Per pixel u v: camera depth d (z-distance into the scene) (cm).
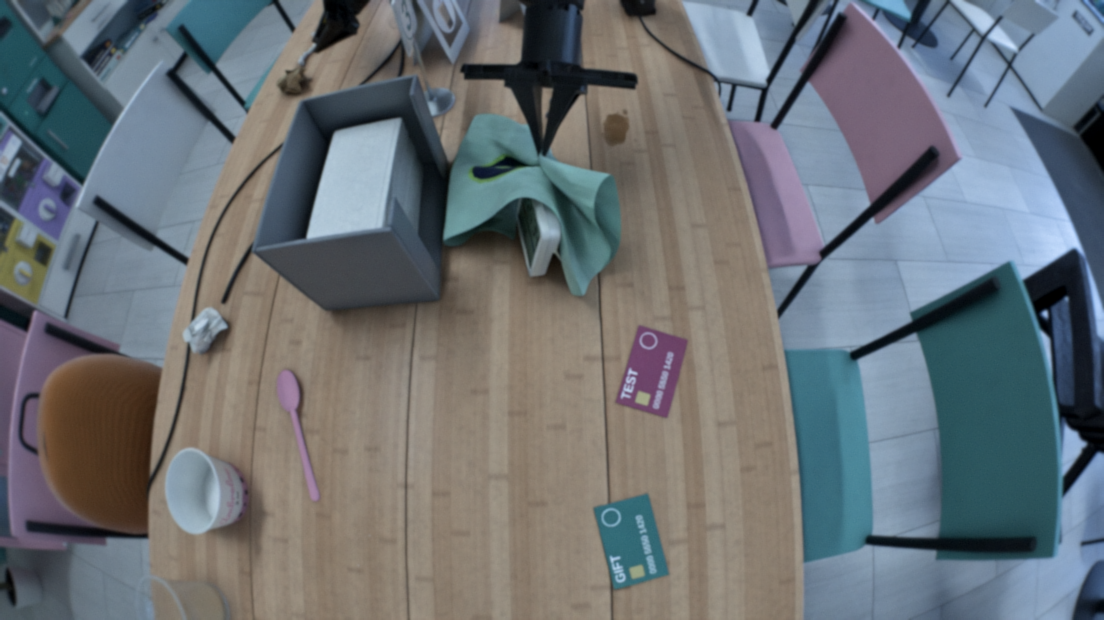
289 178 39.5
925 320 54.5
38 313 40.6
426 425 43.0
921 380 115.6
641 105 58.1
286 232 39.2
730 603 35.8
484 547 38.6
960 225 137.6
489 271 49.0
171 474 34.8
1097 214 145.3
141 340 124.9
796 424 69.4
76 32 101.0
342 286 42.2
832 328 123.0
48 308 115.9
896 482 104.7
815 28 182.5
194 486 37.9
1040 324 102.2
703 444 41.9
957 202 141.9
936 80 173.9
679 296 47.6
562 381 44.5
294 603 35.5
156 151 66.7
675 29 65.6
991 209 141.3
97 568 89.6
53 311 119.2
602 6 68.3
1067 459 98.6
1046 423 33.4
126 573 91.2
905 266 130.6
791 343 121.6
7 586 58.9
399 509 39.8
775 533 38.2
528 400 43.8
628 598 36.5
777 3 190.2
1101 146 155.3
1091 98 142.8
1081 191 151.3
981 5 197.7
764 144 91.6
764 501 39.5
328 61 65.5
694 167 54.0
